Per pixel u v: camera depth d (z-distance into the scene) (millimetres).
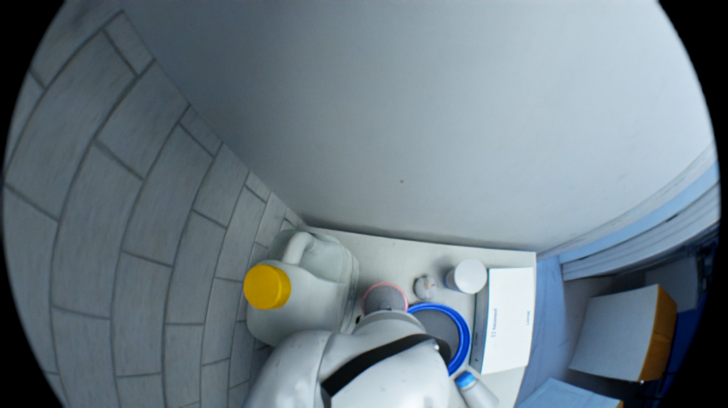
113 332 69
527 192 216
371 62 120
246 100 166
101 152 74
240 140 232
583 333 752
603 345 478
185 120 167
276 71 134
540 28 58
